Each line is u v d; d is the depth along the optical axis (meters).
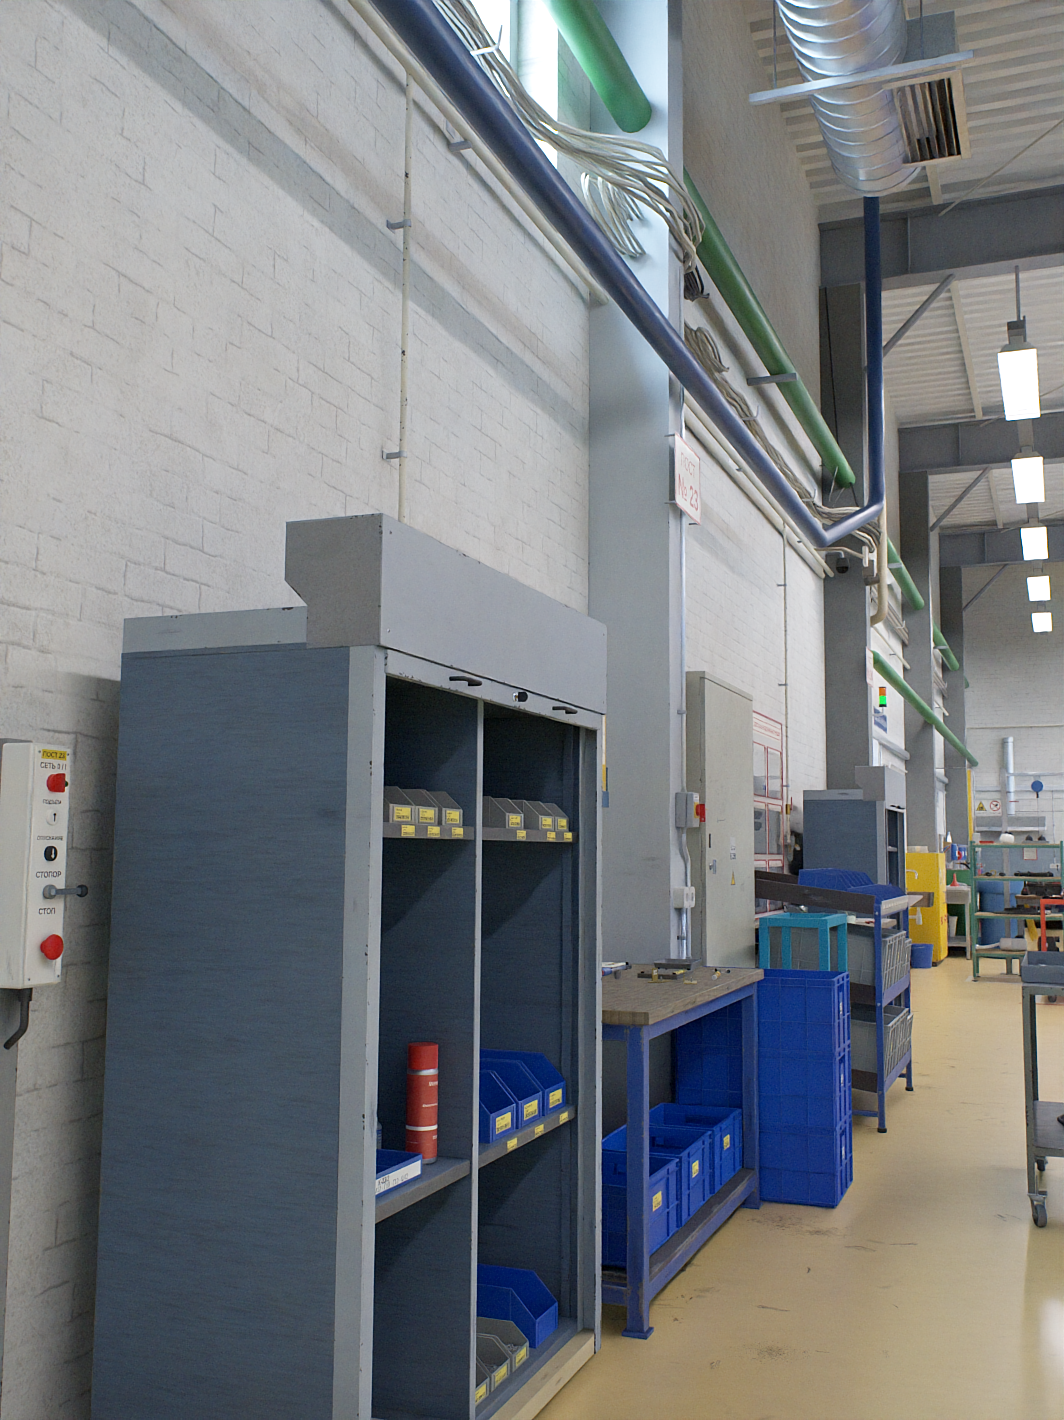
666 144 5.661
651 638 5.461
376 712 2.391
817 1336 3.580
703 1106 4.899
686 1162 4.171
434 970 2.914
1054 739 24.142
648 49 5.736
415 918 2.943
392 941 2.958
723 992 4.413
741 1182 4.675
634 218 5.679
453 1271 2.828
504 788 3.643
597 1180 3.416
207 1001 2.442
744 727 6.407
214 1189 2.397
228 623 2.510
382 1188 2.531
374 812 2.372
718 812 5.868
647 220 5.657
